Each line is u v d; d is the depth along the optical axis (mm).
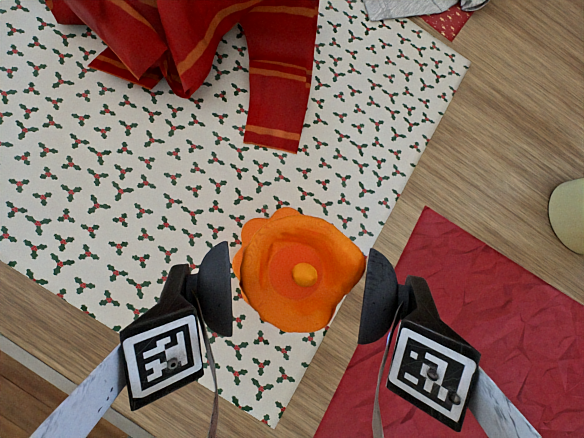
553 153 246
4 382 752
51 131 185
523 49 263
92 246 176
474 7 259
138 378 65
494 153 236
